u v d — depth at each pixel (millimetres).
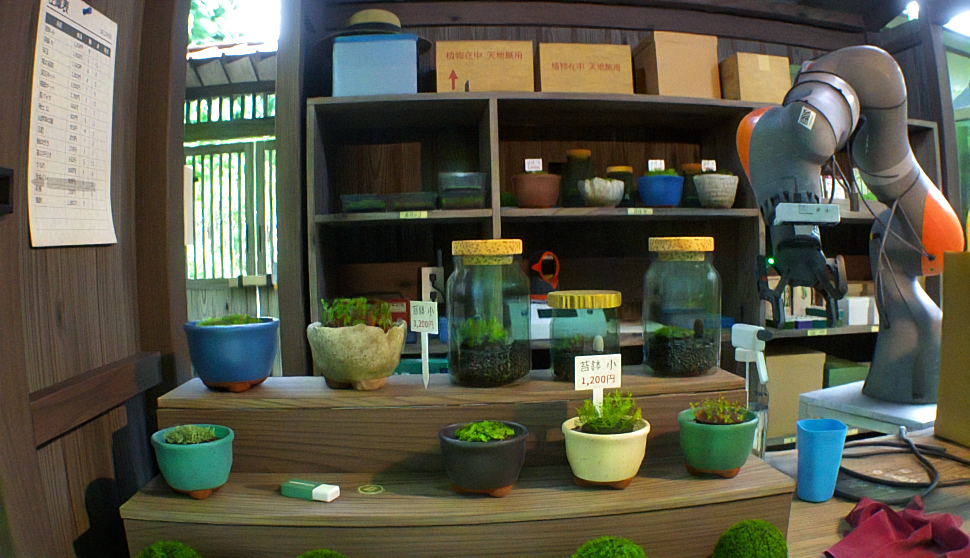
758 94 2052
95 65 739
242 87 4098
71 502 667
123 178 854
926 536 595
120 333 844
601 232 2471
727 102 1979
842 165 2504
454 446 657
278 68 1887
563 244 2466
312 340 788
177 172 938
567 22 2378
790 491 651
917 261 1291
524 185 2009
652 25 2394
